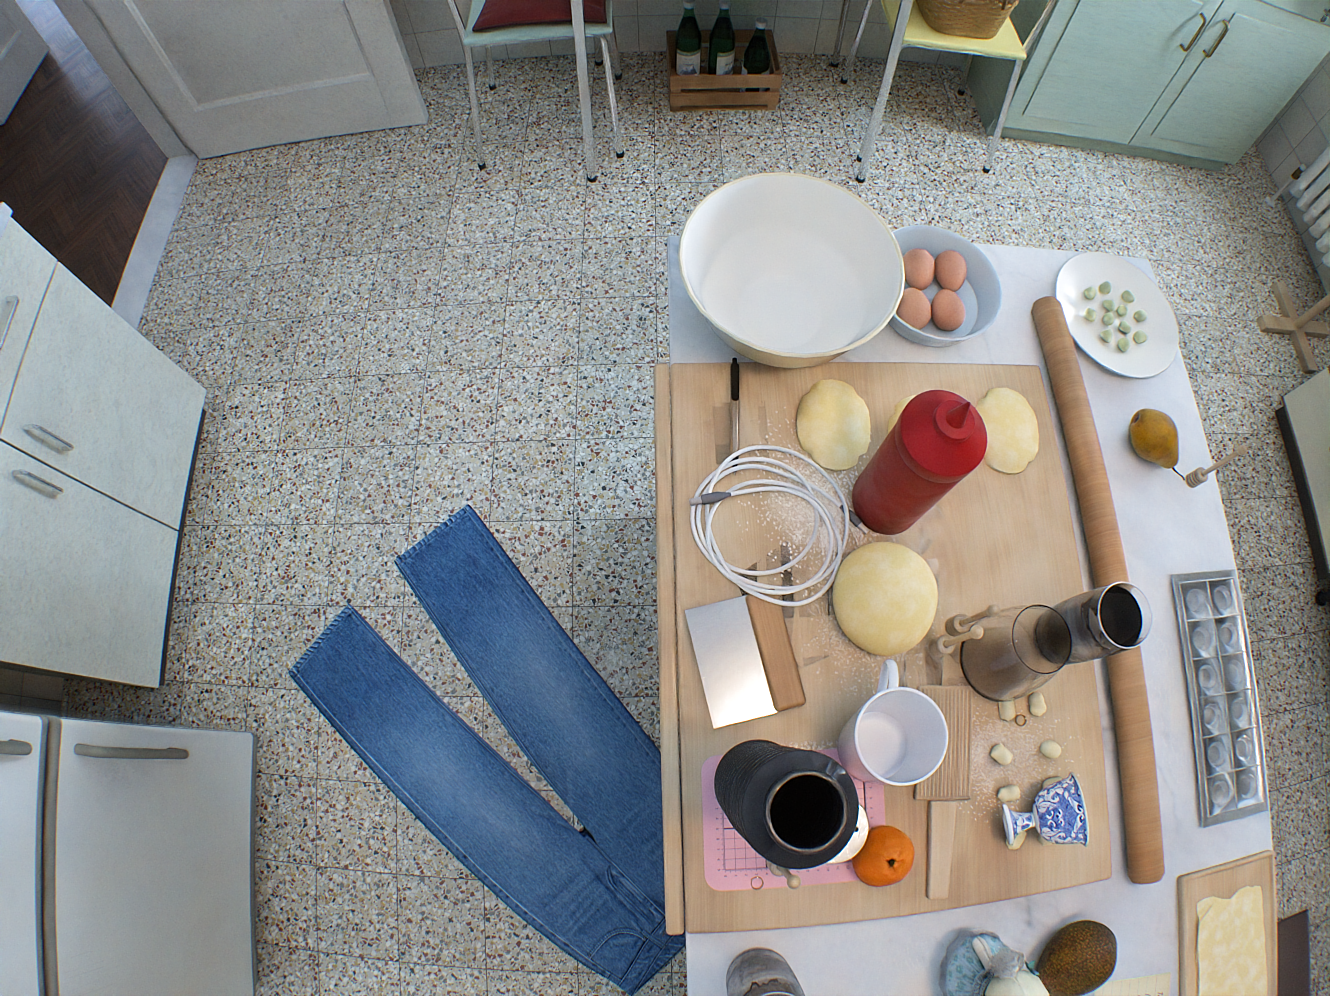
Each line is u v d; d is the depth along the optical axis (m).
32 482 1.028
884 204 1.962
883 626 0.663
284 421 1.709
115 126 2.121
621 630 1.557
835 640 0.707
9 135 2.156
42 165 2.073
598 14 1.547
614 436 1.706
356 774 1.435
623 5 1.988
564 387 1.747
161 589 1.420
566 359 1.773
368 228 1.913
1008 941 0.621
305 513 1.629
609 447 1.697
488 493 1.655
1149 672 0.714
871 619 0.665
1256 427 1.759
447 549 1.602
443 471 1.671
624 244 1.892
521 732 1.473
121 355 1.283
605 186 1.962
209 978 1.038
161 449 1.437
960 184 2.002
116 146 2.081
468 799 1.422
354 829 1.394
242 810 1.271
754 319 0.843
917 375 0.807
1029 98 1.867
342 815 1.403
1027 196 1.999
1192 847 0.646
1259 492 1.691
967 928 0.627
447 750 1.455
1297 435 1.622
